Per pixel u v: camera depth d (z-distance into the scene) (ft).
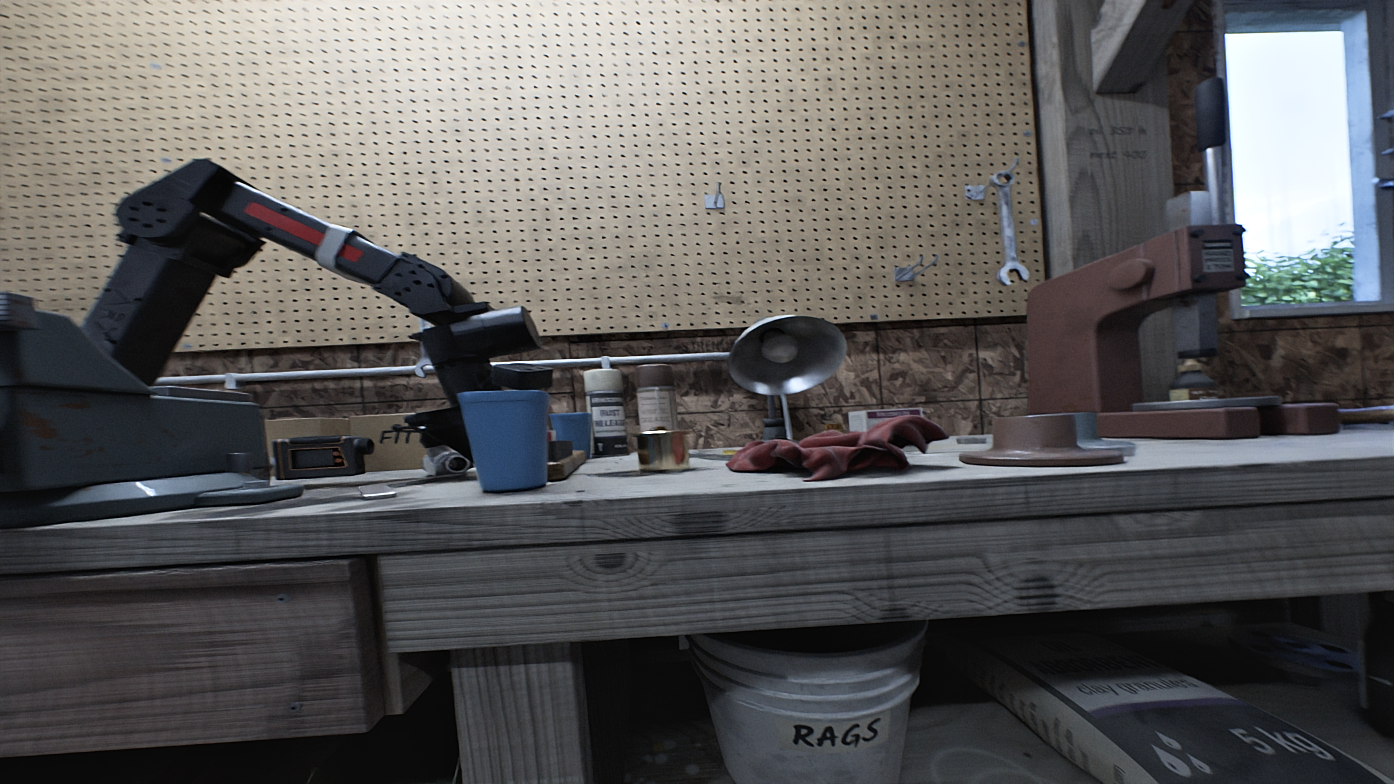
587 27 2.829
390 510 0.939
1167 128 2.839
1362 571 1.026
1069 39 2.807
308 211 2.802
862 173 2.902
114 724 0.924
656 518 0.955
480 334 1.514
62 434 0.966
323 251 1.487
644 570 0.976
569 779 1.108
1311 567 1.022
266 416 2.905
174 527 0.925
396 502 1.036
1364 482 1.001
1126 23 2.593
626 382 2.967
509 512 0.945
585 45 2.843
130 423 1.093
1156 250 1.869
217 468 1.298
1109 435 2.029
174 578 0.921
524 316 1.540
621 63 2.840
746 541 0.982
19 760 1.869
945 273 2.933
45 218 2.756
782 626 0.988
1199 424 1.689
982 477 0.979
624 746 2.473
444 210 2.827
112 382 1.050
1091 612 2.903
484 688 1.096
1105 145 2.829
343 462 2.027
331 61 2.786
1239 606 2.884
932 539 0.994
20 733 0.919
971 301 2.942
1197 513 1.011
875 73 2.890
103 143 2.756
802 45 2.872
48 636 0.916
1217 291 1.827
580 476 1.458
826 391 3.009
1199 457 1.135
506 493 1.103
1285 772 1.396
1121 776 1.457
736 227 2.885
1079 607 1.008
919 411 1.797
